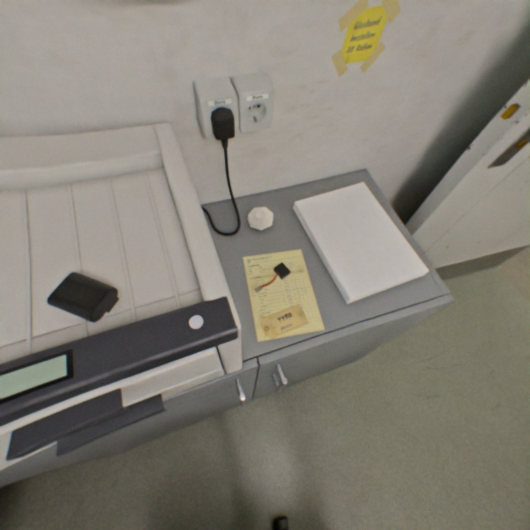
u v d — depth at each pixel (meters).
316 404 1.308
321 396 1.324
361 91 0.673
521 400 1.395
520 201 1.009
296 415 1.282
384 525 1.150
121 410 0.383
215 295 0.387
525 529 1.208
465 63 0.719
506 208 1.026
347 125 0.741
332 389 1.342
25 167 0.464
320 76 0.610
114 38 0.462
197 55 0.507
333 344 0.701
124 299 0.412
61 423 0.371
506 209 1.033
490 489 1.237
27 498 1.132
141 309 0.407
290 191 0.843
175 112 0.572
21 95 0.491
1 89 0.483
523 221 1.183
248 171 0.756
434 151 0.958
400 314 0.691
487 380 1.419
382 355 1.431
